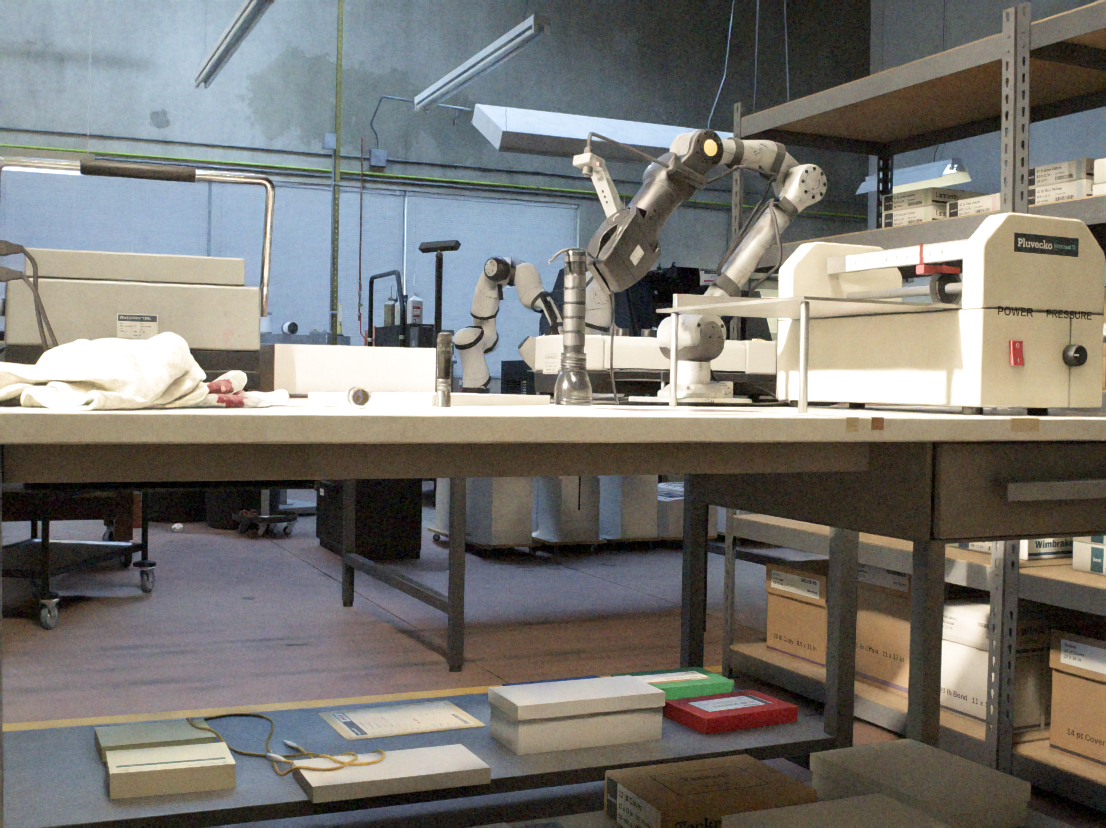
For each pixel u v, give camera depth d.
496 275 5.098
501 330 12.491
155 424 1.168
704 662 4.253
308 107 11.623
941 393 1.740
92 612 4.910
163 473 1.232
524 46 7.746
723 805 1.976
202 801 2.161
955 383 1.714
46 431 1.130
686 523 3.215
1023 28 2.874
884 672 3.472
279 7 11.486
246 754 2.434
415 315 9.520
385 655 4.271
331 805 2.204
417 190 12.073
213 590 5.489
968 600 3.322
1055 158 11.675
